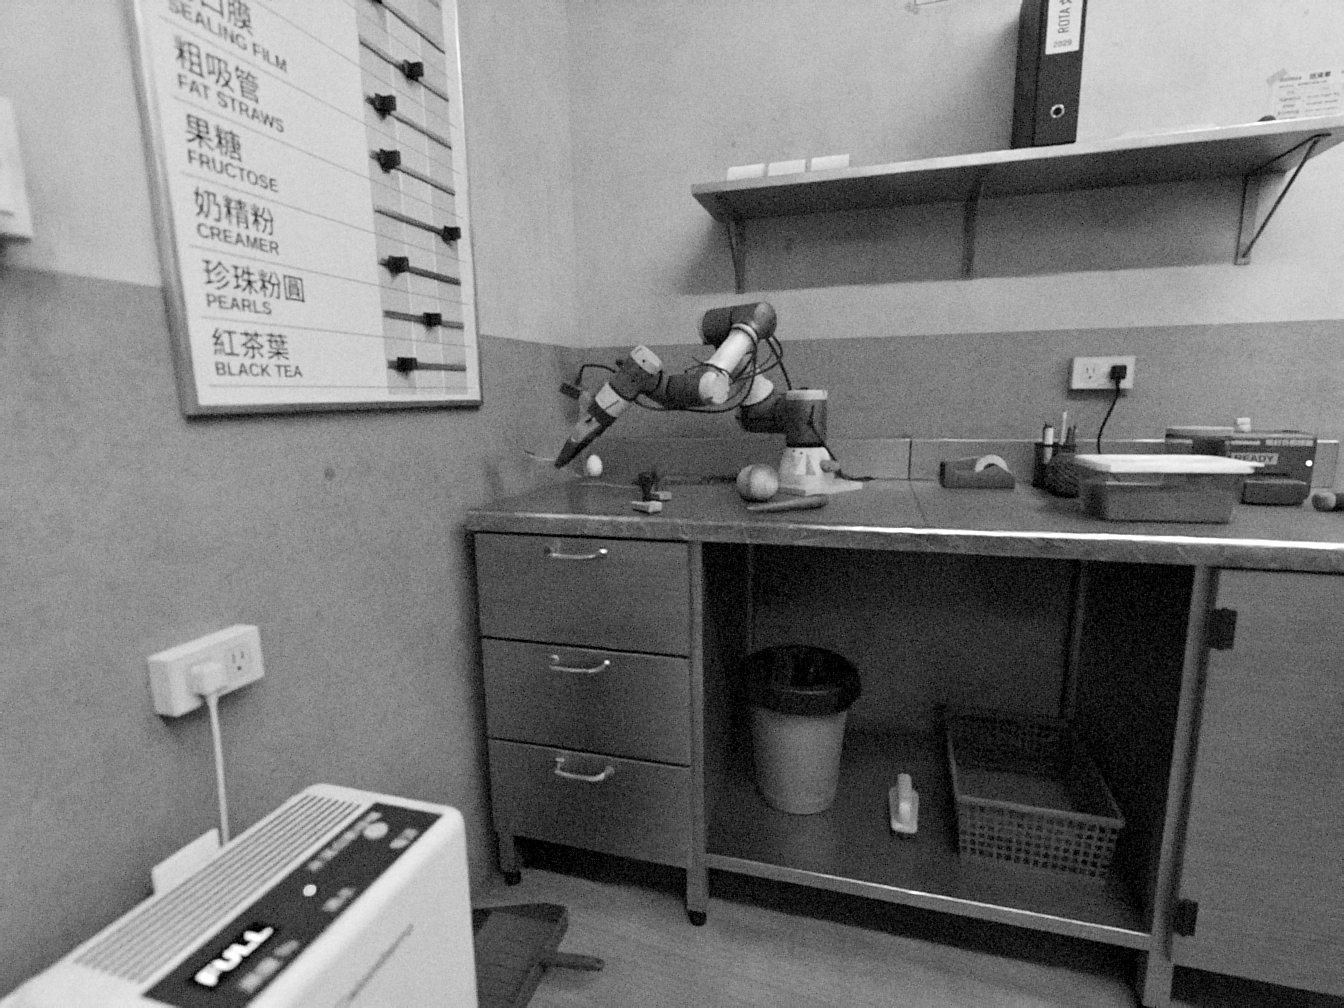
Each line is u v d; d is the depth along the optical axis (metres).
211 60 0.814
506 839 1.458
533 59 1.582
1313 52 1.328
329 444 1.028
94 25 0.704
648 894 1.447
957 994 1.196
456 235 1.254
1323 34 1.319
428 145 1.208
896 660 1.767
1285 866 1.014
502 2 1.447
